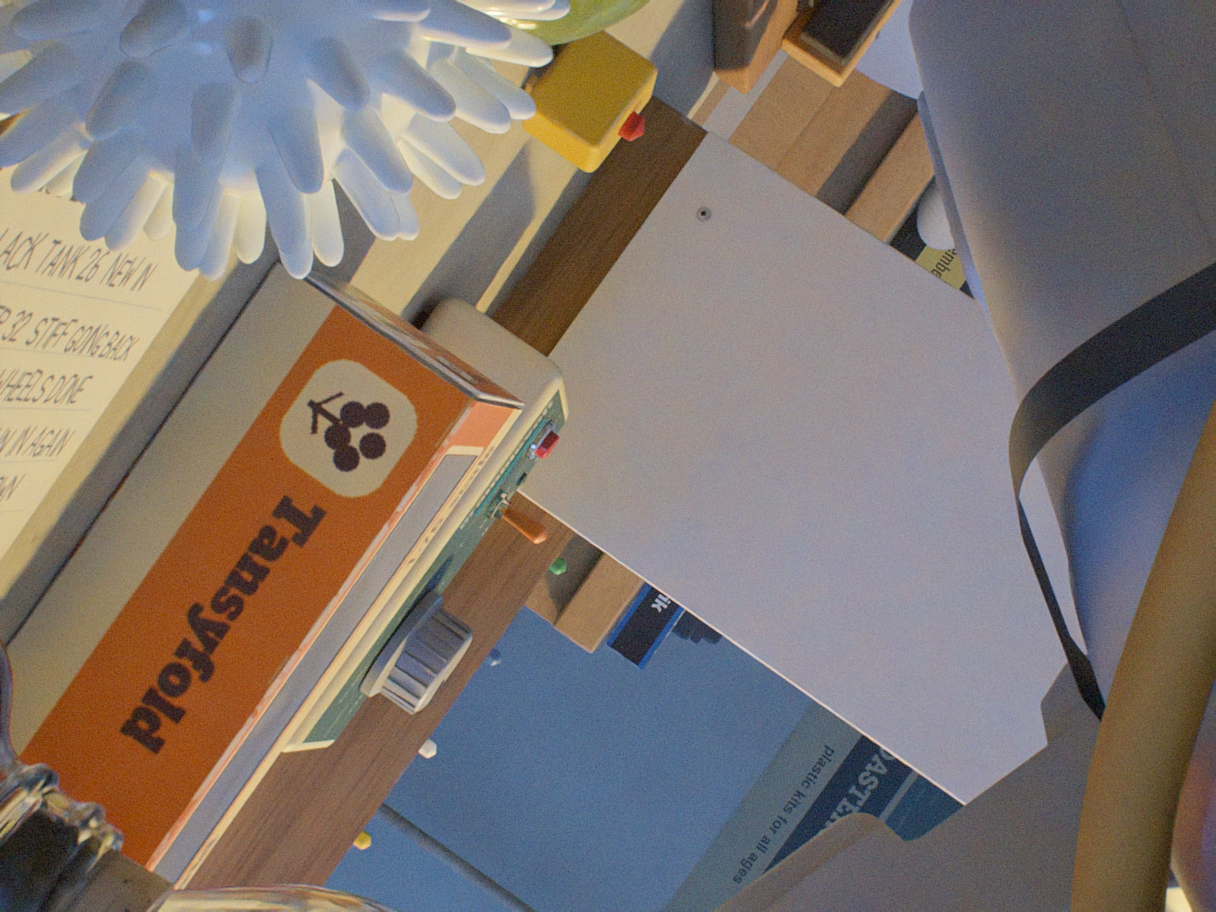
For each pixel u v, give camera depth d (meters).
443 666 0.836
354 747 0.959
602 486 0.940
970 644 0.906
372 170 0.286
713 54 1.055
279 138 0.280
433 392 0.590
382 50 0.283
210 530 0.593
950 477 0.917
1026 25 0.165
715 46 1.033
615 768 4.085
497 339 0.805
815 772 4.070
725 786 4.076
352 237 0.653
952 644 0.907
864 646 0.913
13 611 0.582
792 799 4.069
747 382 0.936
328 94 0.276
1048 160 0.157
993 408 0.918
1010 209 0.158
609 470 0.941
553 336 0.965
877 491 0.921
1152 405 0.146
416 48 0.287
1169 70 0.154
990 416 0.918
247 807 0.960
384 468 0.591
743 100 2.233
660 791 4.080
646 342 0.946
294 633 0.592
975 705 0.902
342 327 0.592
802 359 0.934
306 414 0.592
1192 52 0.154
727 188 0.950
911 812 4.060
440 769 4.096
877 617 0.914
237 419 0.593
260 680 0.592
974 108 0.165
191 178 0.282
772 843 4.066
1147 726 0.136
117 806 0.594
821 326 0.935
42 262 0.426
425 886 4.086
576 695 4.094
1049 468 0.153
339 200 0.613
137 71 0.277
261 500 0.593
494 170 0.773
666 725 4.085
